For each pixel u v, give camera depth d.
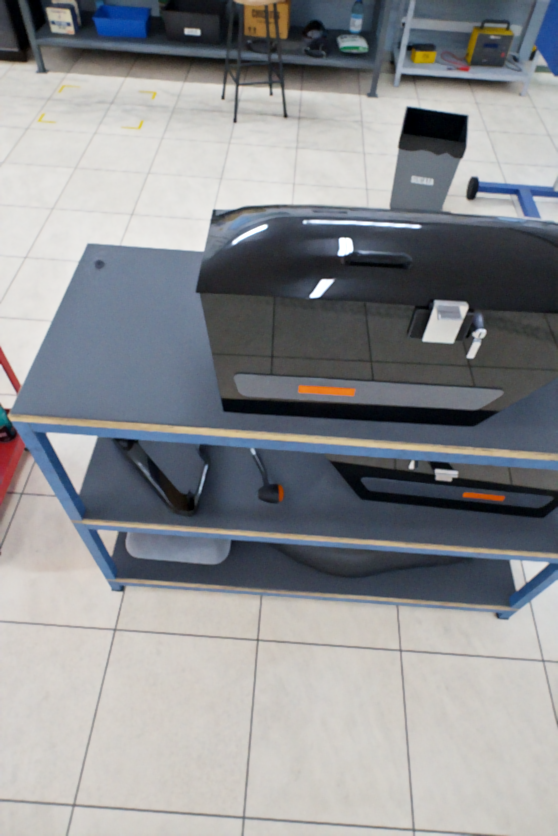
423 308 0.719
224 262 0.717
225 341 0.786
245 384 0.858
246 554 1.571
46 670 1.453
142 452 1.329
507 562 1.592
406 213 0.755
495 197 2.999
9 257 2.496
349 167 3.125
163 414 0.916
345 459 1.144
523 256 0.710
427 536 1.227
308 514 1.247
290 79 3.825
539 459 0.917
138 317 1.056
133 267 1.147
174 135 3.261
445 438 0.912
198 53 3.560
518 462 0.927
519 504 1.221
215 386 0.958
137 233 2.651
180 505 1.246
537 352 0.778
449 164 2.501
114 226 2.677
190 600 1.583
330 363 0.814
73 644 1.496
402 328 0.751
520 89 3.898
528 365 0.800
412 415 0.908
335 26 3.942
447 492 1.208
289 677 1.470
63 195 2.822
